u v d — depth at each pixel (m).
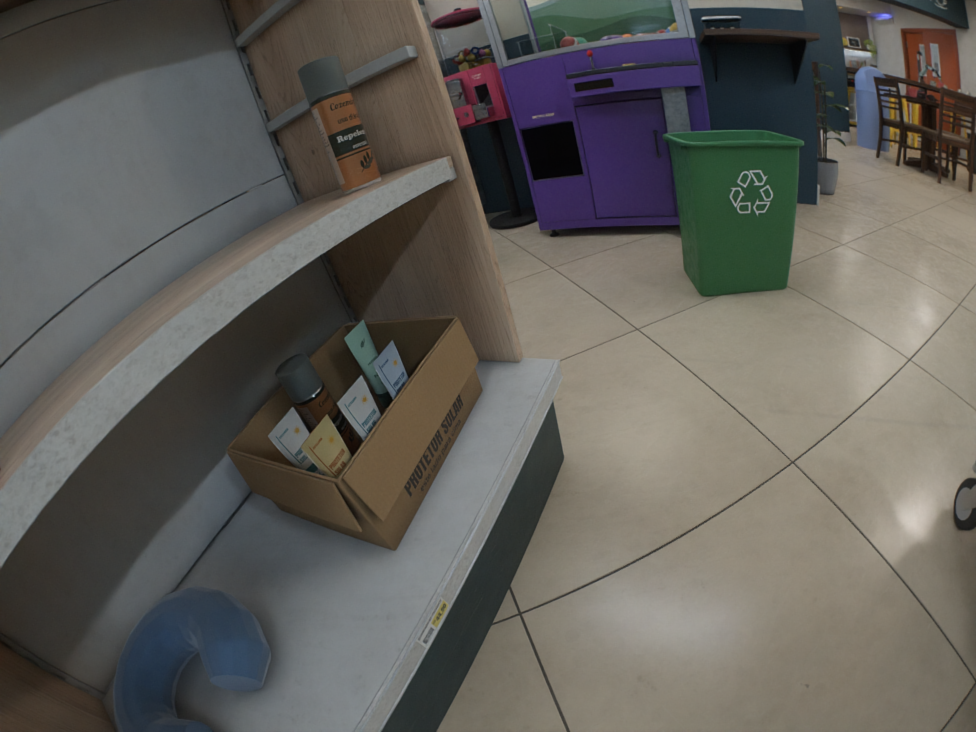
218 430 0.550
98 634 0.331
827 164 1.543
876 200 1.506
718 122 1.588
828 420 0.669
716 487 0.663
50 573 0.286
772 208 0.909
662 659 0.466
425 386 0.495
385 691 0.320
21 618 0.227
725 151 0.841
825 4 2.058
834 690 0.311
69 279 0.320
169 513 0.470
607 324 1.177
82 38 0.215
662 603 0.536
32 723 0.131
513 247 1.911
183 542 0.487
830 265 1.108
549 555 0.667
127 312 0.404
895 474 0.506
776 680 0.369
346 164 0.414
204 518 0.524
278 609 0.416
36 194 0.250
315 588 0.434
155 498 0.451
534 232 2.022
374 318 0.772
